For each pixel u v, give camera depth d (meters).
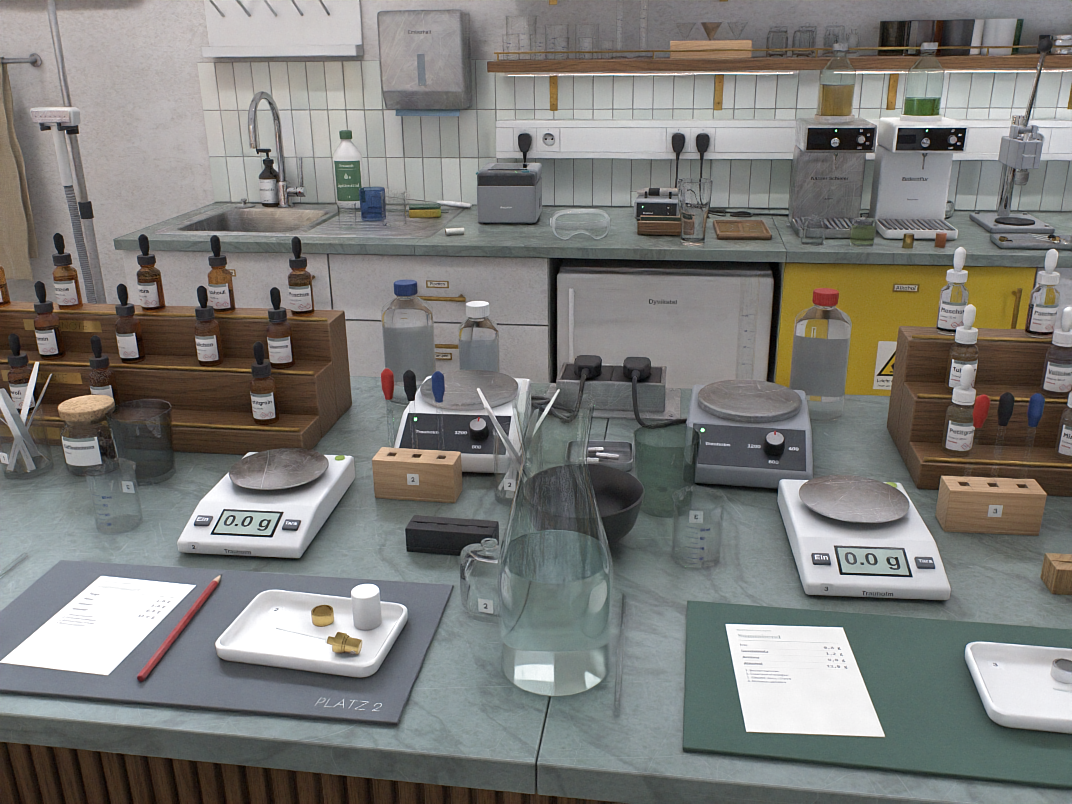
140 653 0.868
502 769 0.742
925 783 0.711
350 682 0.825
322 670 0.833
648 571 0.996
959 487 1.054
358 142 3.123
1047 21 2.727
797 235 2.572
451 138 3.075
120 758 1.223
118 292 1.336
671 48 2.755
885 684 0.813
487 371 1.368
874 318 2.489
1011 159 2.610
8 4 3.145
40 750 1.230
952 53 2.607
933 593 0.927
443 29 2.858
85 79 3.194
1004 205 2.729
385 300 2.669
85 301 3.478
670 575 0.988
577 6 2.894
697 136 2.881
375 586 0.896
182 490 1.189
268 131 3.154
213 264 1.369
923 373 1.247
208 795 1.212
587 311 2.600
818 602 0.938
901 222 2.602
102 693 0.815
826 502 1.029
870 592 0.933
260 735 0.770
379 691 0.813
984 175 2.882
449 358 2.699
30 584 0.988
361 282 2.661
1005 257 2.362
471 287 2.619
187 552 1.034
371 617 0.886
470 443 1.214
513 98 3.004
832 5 2.793
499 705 0.800
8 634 0.898
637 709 0.793
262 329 1.363
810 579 0.940
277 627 0.896
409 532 1.031
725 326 2.559
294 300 1.364
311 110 3.110
